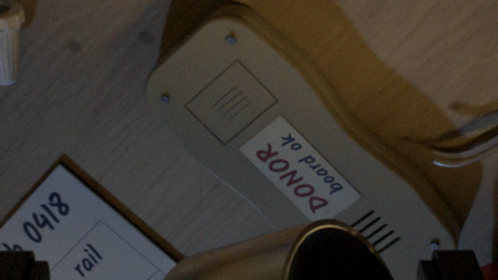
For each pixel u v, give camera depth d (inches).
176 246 20.72
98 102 19.70
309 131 18.21
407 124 18.49
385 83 18.25
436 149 18.57
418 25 17.67
